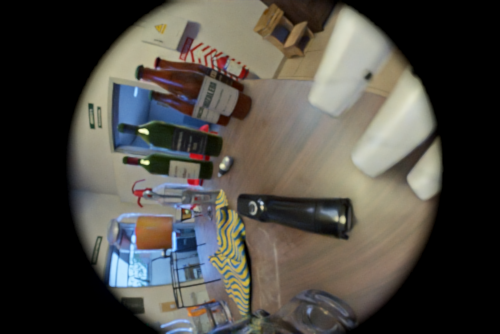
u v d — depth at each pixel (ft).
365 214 0.213
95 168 3.301
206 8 2.056
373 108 0.210
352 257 0.211
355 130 0.253
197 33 2.603
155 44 2.141
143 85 2.905
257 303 0.441
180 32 2.175
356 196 0.238
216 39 2.993
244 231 0.616
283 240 0.404
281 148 0.477
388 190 0.179
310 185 0.352
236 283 0.559
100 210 3.470
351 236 0.228
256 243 0.529
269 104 0.580
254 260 0.521
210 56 3.161
